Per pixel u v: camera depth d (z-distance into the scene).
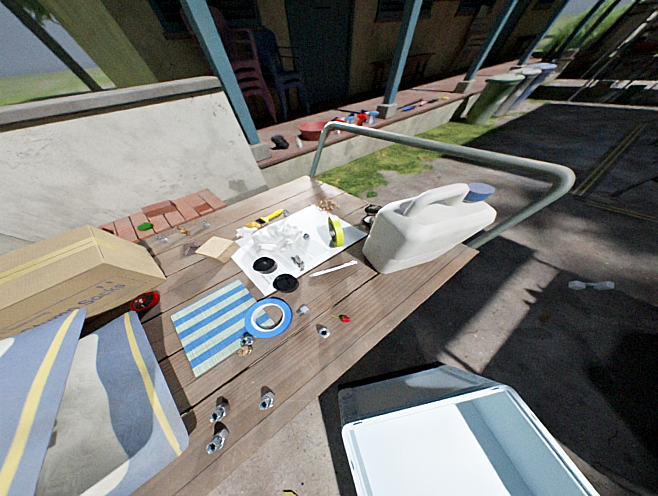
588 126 2.553
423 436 0.655
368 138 2.225
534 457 0.509
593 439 0.684
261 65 2.196
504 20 2.133
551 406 0.750
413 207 0.257
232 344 0.371
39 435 0.181
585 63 5.133
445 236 0.279
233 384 0.328
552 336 0.913
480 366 0.855
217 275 0.491
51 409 0.196
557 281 1.100
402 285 0.432
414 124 2.564
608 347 0.867
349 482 0.660
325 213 0.632
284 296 0.436
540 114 3.009
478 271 1.183
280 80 2.109
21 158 0.871
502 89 2.450
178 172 1.304
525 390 0.788
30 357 0.225
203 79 1.011
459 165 2.101
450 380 0.678
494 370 0.841
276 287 0.419
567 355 0.858
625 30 4.908
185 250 0.557
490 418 0.633
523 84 2.642
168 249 0.574
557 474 0.458
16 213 0.999
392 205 0.305
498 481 0.579
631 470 0.632
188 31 1.712
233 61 1.771
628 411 0.725
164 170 1.245
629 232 1.300
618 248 1.221
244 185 1.705
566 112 2.980
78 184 1.053
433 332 0.965
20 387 0.202
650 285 1.044
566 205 1.531
